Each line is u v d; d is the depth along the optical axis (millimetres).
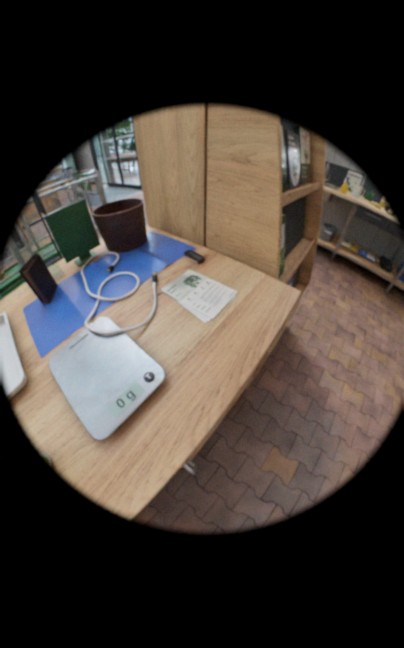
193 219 588
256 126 294
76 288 438
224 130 336
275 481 826
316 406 1101
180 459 222
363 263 1957
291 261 808
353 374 1238
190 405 273
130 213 466
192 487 814
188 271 480
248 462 903
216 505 753
